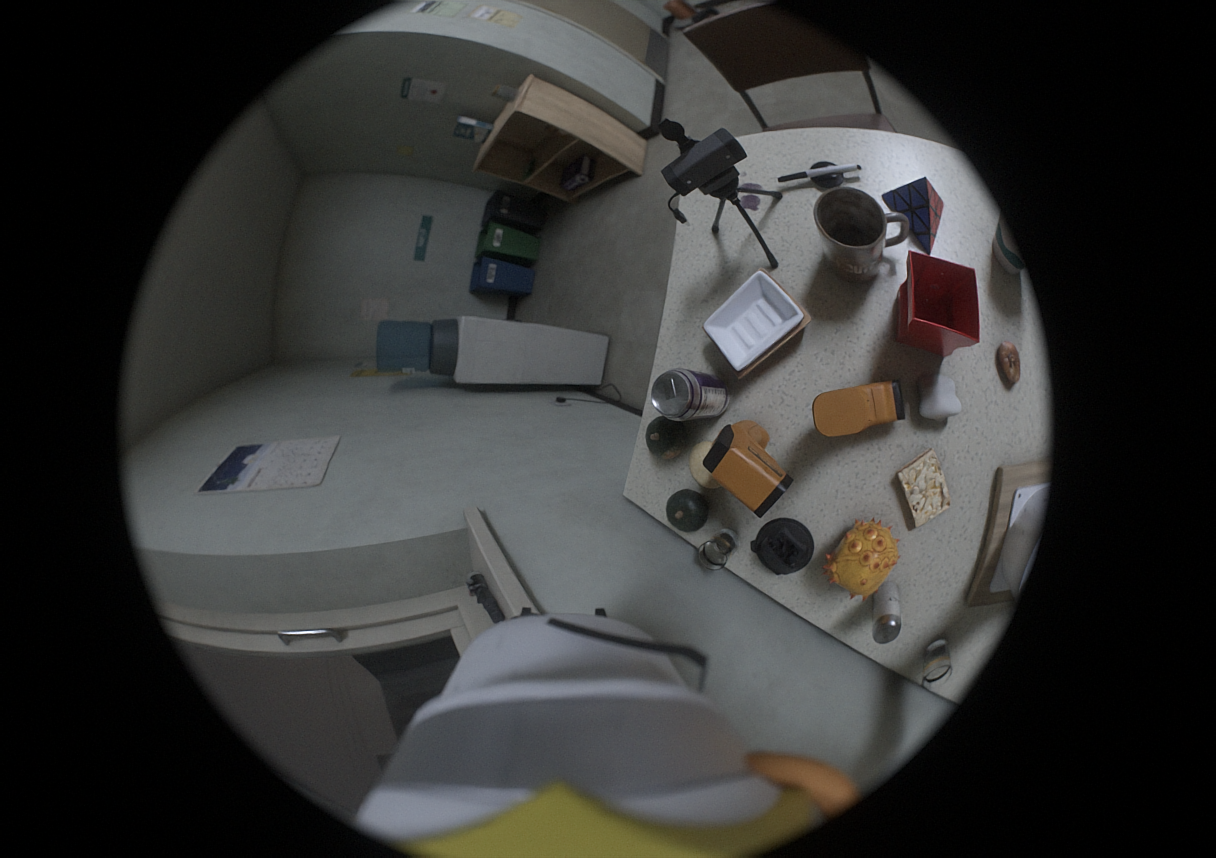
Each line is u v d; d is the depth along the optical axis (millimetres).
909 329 114
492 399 1202
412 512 402
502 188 1937
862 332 192
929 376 122
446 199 1795
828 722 87
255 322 931
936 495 113
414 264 1920
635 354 1440
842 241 177
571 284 1872
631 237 1353
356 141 718
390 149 980
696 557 415
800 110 347
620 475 686
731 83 203
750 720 133
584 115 824
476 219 2065
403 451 594
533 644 58
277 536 221
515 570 342
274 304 1165
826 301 222
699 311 376
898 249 120
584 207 1665
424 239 1866
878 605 136
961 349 82
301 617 218
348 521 326
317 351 1623
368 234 1519
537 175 1455
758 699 157
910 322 103
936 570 95
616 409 1390
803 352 259
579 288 1797
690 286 381
